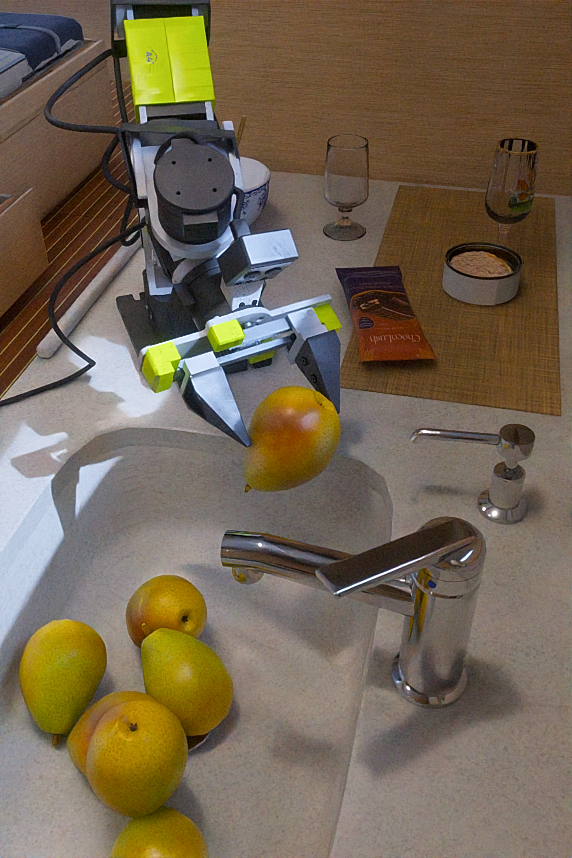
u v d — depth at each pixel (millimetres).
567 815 506
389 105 1201
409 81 1175
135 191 672
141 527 851
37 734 682
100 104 3434
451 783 522
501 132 1188
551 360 878
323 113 1229
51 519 753
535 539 682
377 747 541
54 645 666
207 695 648
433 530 495
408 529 692
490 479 738
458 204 1179
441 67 1154
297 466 603
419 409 817
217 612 778
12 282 2570
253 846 611
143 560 827
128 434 807
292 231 1120
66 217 3214
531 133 1180
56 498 759
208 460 809
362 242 1093
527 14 1091
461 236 1102
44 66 3074
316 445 599
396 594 522
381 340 867
